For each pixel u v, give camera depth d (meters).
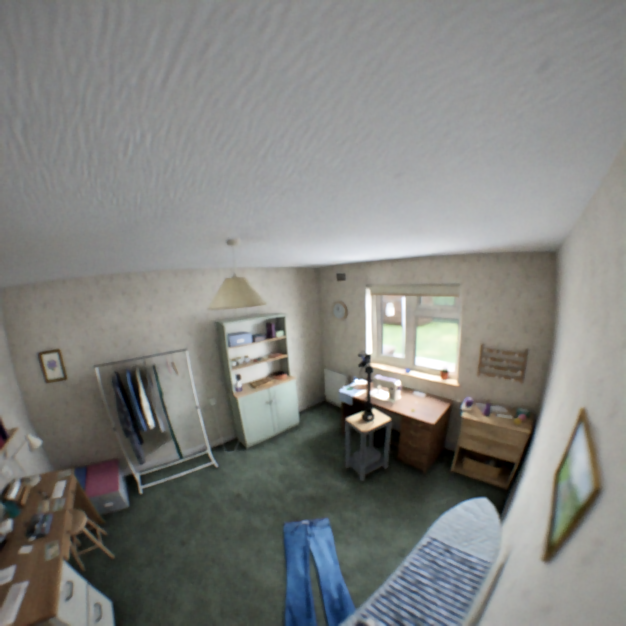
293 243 1.576
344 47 0.172
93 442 1.786
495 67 0.158
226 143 0.375
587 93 0.127
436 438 2.264
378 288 3.132
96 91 0.145
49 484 0.905
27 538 0.446
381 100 0.276
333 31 0.146
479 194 0.638
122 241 0.924
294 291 3.592
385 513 1.758
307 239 1.464
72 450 1.594
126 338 2.099
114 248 1.016
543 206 0.629
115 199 0.491
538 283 1.708
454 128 0.326
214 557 1.254
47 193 0.315
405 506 1.806
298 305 3.665
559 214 0.668
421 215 0.942
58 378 1.567
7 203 0.257
